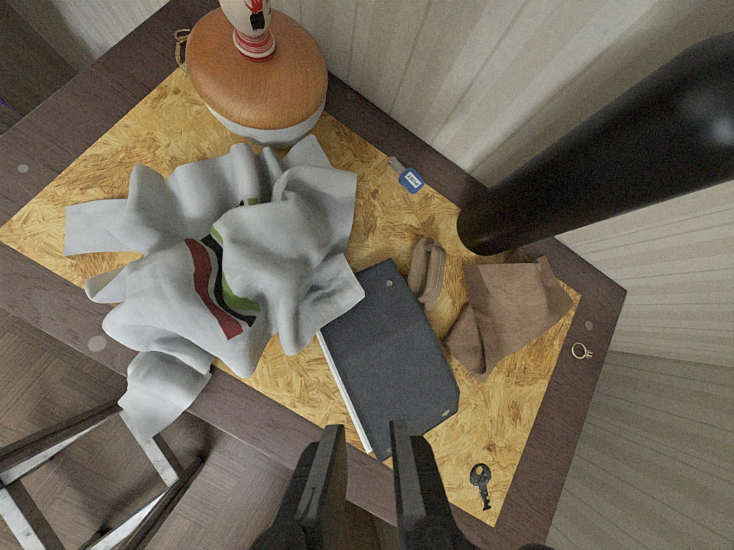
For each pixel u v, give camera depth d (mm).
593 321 324
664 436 384
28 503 685
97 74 246
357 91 307
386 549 730
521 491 271
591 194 158
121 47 254
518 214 208
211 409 224
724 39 108
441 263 236
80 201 225
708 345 354
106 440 830
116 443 835
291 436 234
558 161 169
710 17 138
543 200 184
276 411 234
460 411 269
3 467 446
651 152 125
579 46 174
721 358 362
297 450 233
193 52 191
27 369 816
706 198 209
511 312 282
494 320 285
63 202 223
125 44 255
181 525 838
